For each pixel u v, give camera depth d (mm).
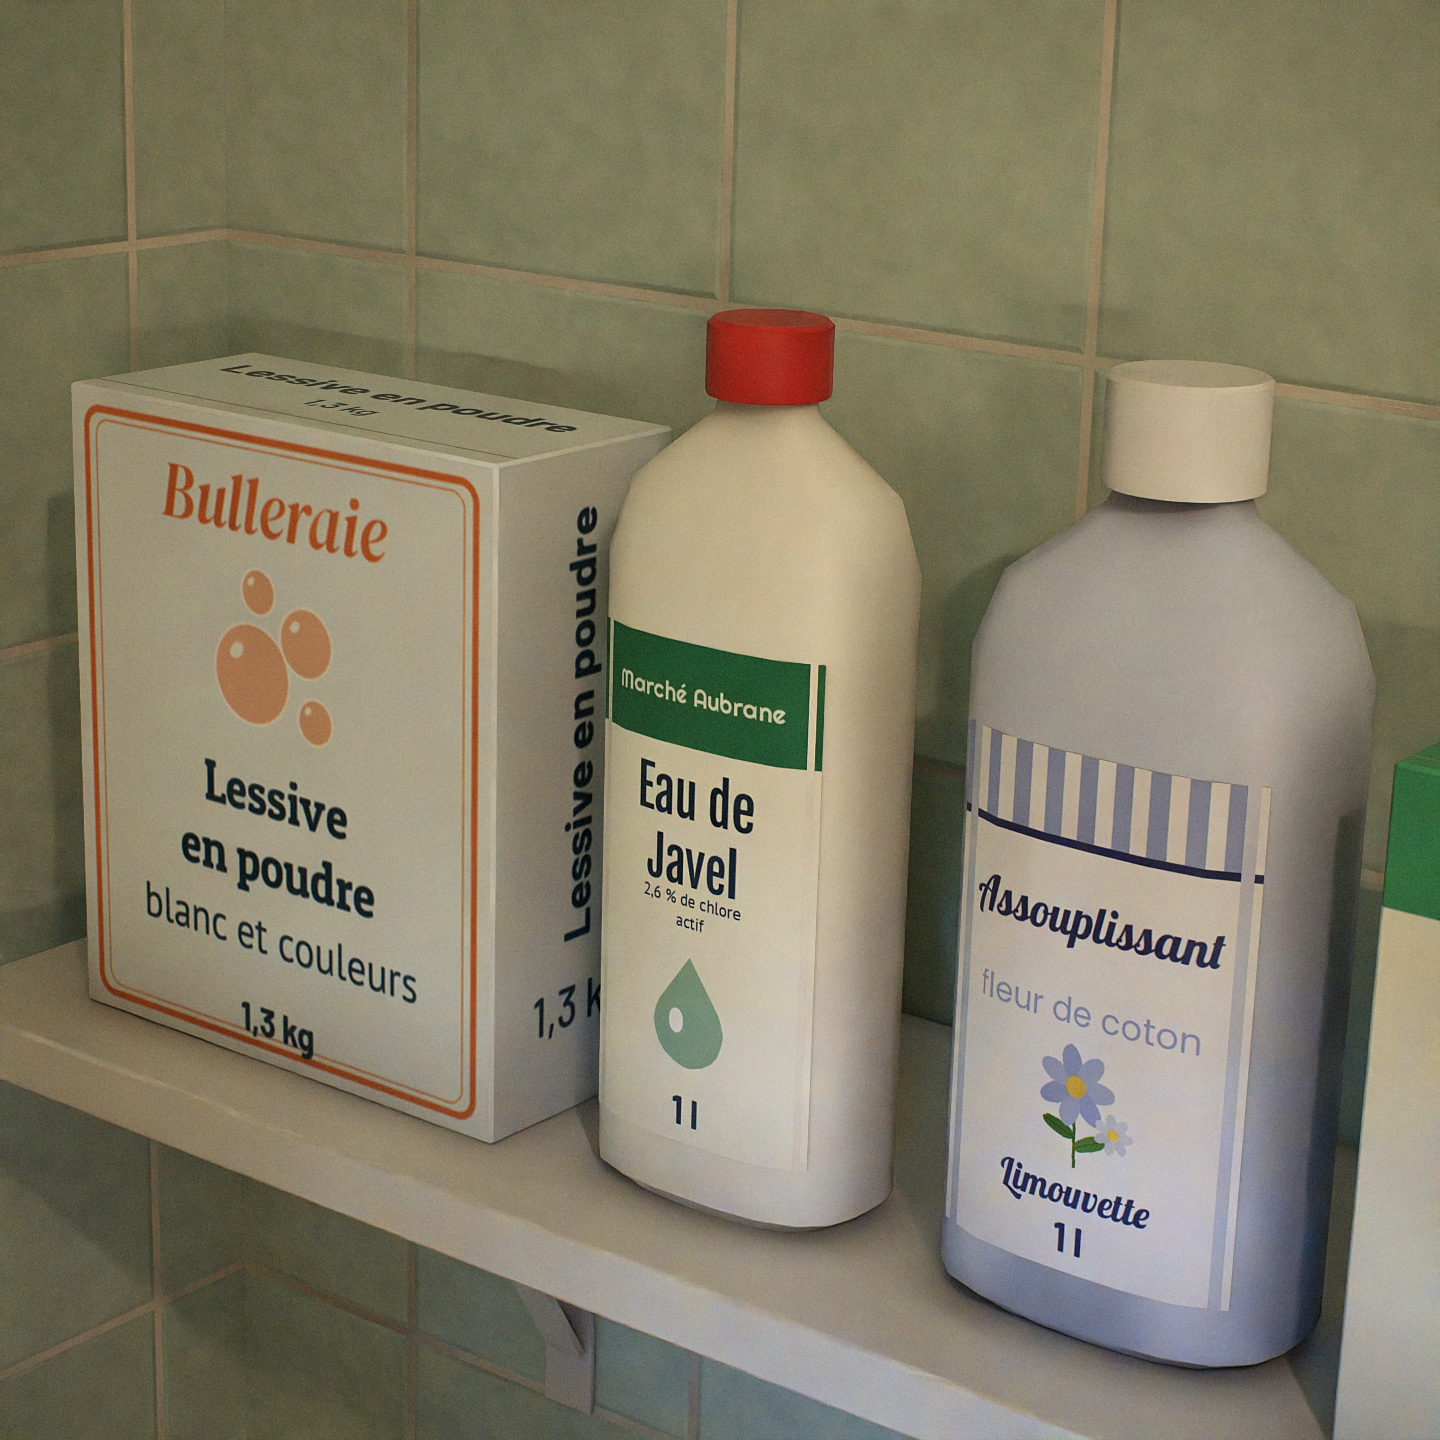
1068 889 849
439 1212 972
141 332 1233
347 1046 1034
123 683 1066
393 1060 1022
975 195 1040
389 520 973
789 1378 897
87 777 1087
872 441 1086
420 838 993
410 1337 1327
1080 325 1025
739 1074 932
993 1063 879
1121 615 827
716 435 908
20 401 1191
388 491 971
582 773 1003
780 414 899
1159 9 984
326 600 997
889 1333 887
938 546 1078
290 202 1234
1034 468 1048
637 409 1147
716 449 906
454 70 1168
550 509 965
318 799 1018
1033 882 856
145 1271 1336
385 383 1064
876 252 1069
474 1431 1314
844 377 1088
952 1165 903
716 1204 948
